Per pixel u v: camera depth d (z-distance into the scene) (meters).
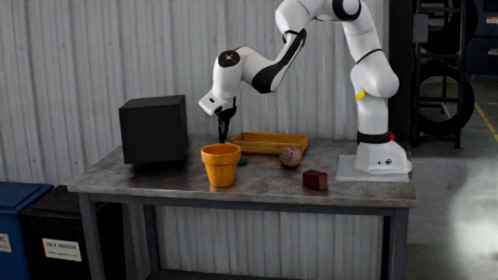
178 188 2.120
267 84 1.809
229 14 2.622
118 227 2.872
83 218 2.249
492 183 4.573
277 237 2.902
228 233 2.922
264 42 2.628
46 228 2.627
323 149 2.532
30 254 2.776
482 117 6.593
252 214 2.886
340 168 2.244
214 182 2.127
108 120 2.867
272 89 1.833
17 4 2.778
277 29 2.586
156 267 2.973
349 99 2.643
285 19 1.883
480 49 8.615
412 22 2.488
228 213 2.886
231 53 1.783
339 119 2.657
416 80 5.386
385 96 2.072
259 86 1.814
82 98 2.865
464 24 5.160
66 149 2.957
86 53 2.784
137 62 2.754
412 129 6.158
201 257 3.002
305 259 2.907
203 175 2.249
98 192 2.162
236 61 1.766
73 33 2.769
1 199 2.743
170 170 2.312
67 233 2.611
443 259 3.404
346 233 2.835
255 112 2.735
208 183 2.165
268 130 2.750
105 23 2.731
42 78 2.864
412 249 3.549
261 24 2.604
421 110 6.955
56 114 2.916
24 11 2.763
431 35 6.309
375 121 2.157
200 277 2.931
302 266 2.919
